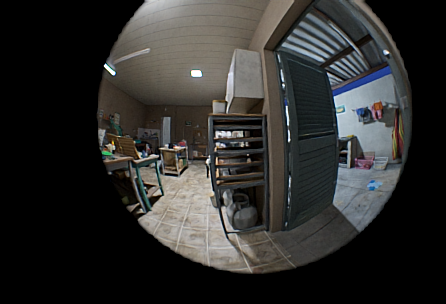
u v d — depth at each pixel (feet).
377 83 5.004
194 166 11.496
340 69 6.953
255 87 3.433
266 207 2.738
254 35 4.577
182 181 6.636
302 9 1.765
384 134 4.434
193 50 5.248
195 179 7.596
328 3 2.018
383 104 4.620
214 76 8.747
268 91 3.248
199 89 10.917
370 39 2.403
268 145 3.154
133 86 6.590
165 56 4.915
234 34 4.636
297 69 3.594
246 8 3.101
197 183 6.865
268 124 3.190
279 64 3.468
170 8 1.972
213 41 4.908
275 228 2.443
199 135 16.002
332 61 5.564
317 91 3.858
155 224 1.317
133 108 9.130
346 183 4.525
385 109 4.429
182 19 2.883
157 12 1.762
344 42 4.020
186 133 15.379
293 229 2.384
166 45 4.073
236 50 3.487
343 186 4.352
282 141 3.098
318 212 2.897
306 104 3.461
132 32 1.718
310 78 3.820
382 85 4.498
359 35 2.962
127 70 4.083
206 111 17.070
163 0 1.342
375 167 4.216
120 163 1.417
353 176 4.949
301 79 3.611
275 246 1.634
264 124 3.230
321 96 3.922
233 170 3.364
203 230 2.229
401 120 2.581
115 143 1.992
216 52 5.873
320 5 2.289
